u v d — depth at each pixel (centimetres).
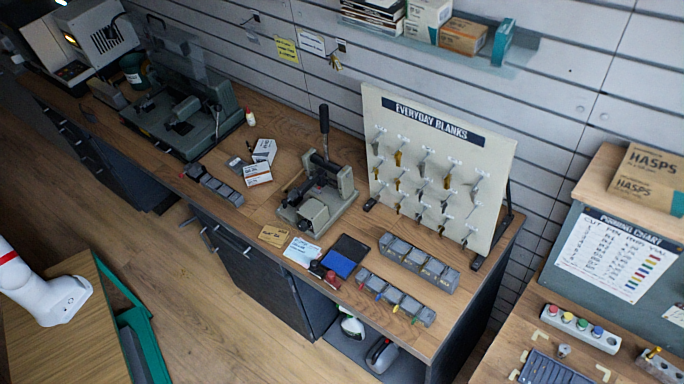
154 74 206.7
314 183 159.8
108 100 212.9
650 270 110.3
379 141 137.6
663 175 98.7
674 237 98.8
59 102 224.9
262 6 168.1
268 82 200.4
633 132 110.7
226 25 191.4
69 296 178.1
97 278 188.9
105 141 202.5
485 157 114.1
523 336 132.5
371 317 137.3
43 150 346.8
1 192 323.4
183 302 251.9
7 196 320.2
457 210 135.8
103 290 185.7
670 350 124.6
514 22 105.4
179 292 256.1
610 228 109.4
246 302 247.5
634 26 95.5
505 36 103.0
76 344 171.5
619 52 100.6
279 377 220.4
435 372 153.5
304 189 156.4
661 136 107.1
